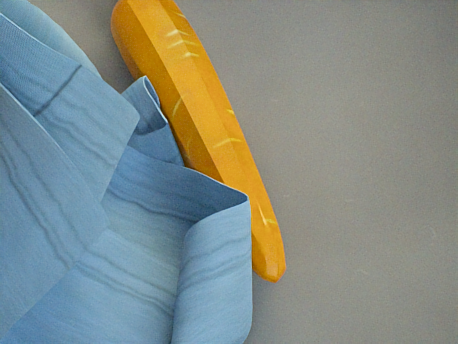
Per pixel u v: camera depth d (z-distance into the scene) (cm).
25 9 37.5
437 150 49.5
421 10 52.6
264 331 46.8
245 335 45.7
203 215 47.5
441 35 51.9
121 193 49.0
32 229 39.6
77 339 44.5
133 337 44.7
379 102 50.8
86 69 38.1
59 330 44.7
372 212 48.6
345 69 51.7
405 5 52.8
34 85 37.2
